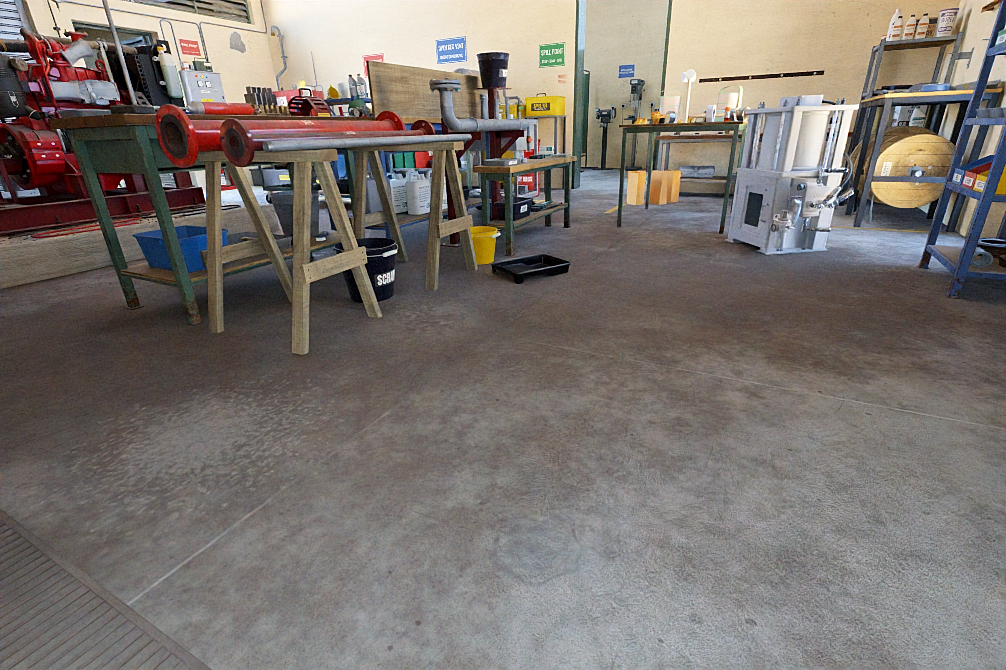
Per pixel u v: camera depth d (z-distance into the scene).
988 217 3.237
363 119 2.906
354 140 1.856
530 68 6.235
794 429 1.295
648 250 3.196
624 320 2.055
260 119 2.233
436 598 0.854
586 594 0.854
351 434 1.328
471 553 0.943
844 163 5.077
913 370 1.581
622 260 2.975
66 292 2.655
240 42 7.662
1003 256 2.211
